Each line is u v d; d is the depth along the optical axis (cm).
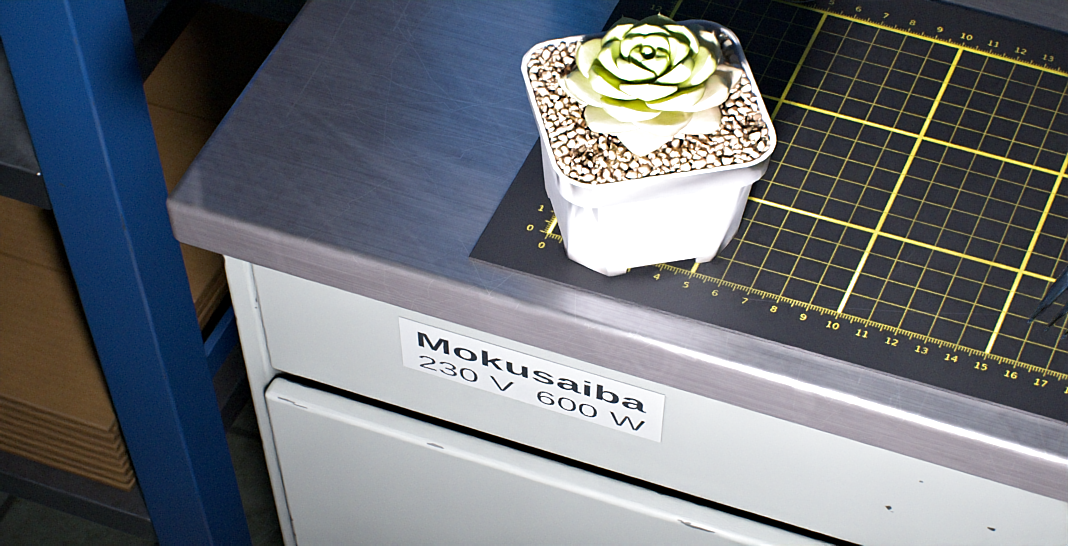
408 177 90.7
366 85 93.2
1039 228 89.1
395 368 99.3
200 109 163.4
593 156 82.3
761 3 95.3
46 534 170.8
